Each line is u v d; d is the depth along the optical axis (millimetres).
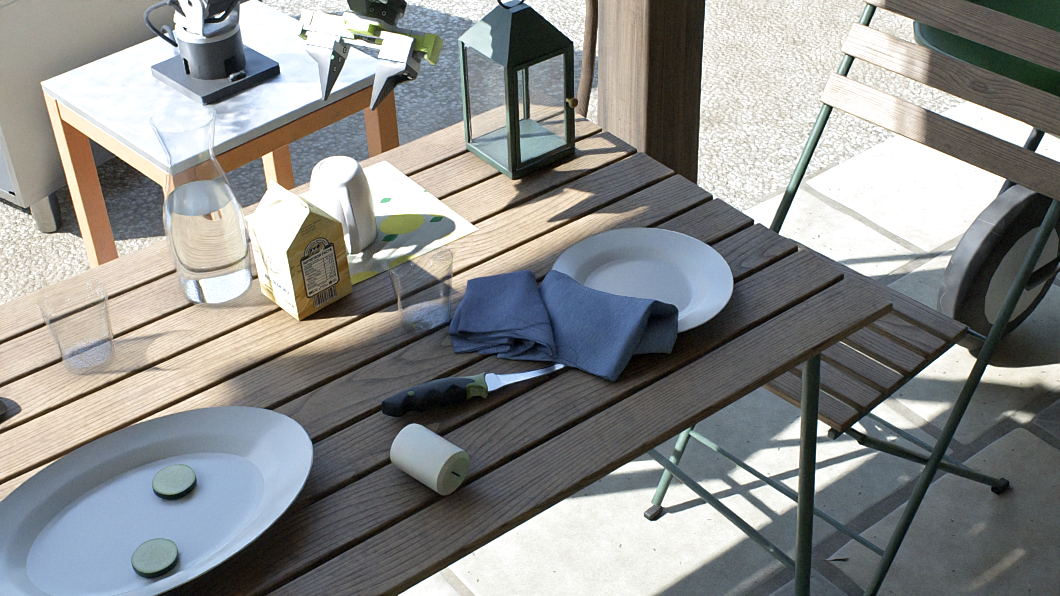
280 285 1656
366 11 1661
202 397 1559
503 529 1390
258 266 1681
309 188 1900
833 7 3921
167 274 1756
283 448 1454
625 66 2385
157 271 1756
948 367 2666
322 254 1642
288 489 1402
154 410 1547
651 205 1839
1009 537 2316
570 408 1524
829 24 3838
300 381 1576
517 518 1397
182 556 1362
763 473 2455
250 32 2248
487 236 1794
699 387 1545
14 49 2869
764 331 1620
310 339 1640
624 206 1839
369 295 1701
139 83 2122
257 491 1430
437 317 1662
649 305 1575
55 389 1579
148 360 1615
